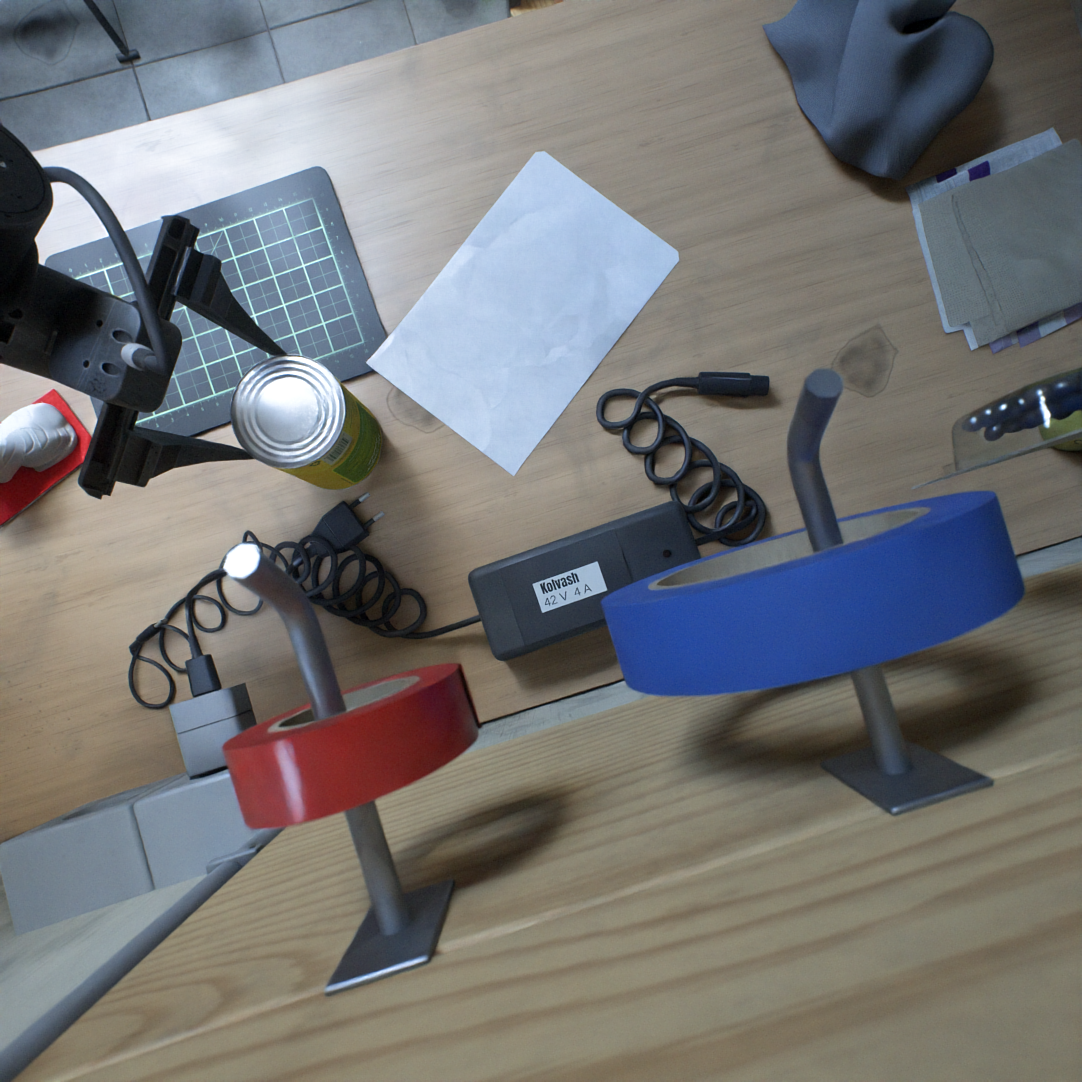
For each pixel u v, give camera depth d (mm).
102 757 532
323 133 559
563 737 322
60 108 1470
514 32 564
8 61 1475
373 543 541
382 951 155
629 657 187
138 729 533
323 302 548
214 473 544
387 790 151
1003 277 537
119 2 1483
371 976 146
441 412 545
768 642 152
